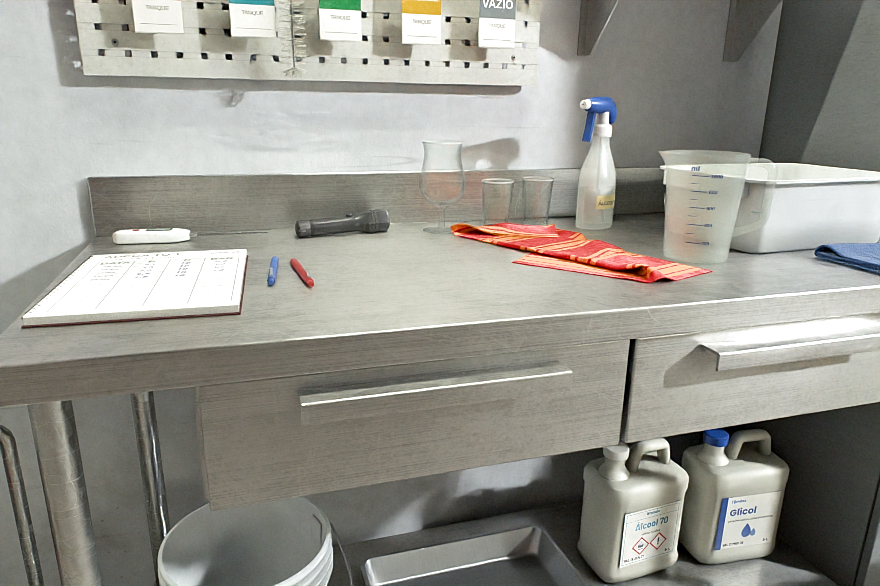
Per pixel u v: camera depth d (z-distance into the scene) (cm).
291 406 66.1
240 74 106.5
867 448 125.8
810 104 132.3
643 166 138.1
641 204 138.8
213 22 103.2
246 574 115.8
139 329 65.0
